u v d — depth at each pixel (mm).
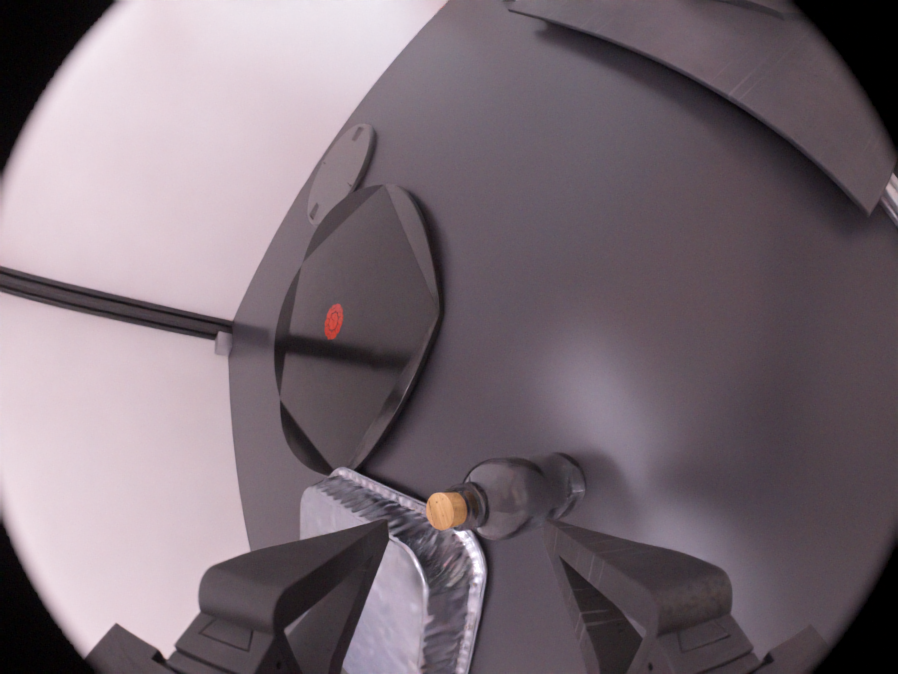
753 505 133
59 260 444
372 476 331
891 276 89
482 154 305
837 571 86
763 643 101
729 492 144
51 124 250
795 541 112
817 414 119
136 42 266
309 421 421
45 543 250
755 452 139
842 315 114
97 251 492
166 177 477
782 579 109
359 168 447
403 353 320
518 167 274
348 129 535
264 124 496
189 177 501
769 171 145
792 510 118
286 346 505
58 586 222
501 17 328
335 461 369
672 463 168
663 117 194
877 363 96
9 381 315
